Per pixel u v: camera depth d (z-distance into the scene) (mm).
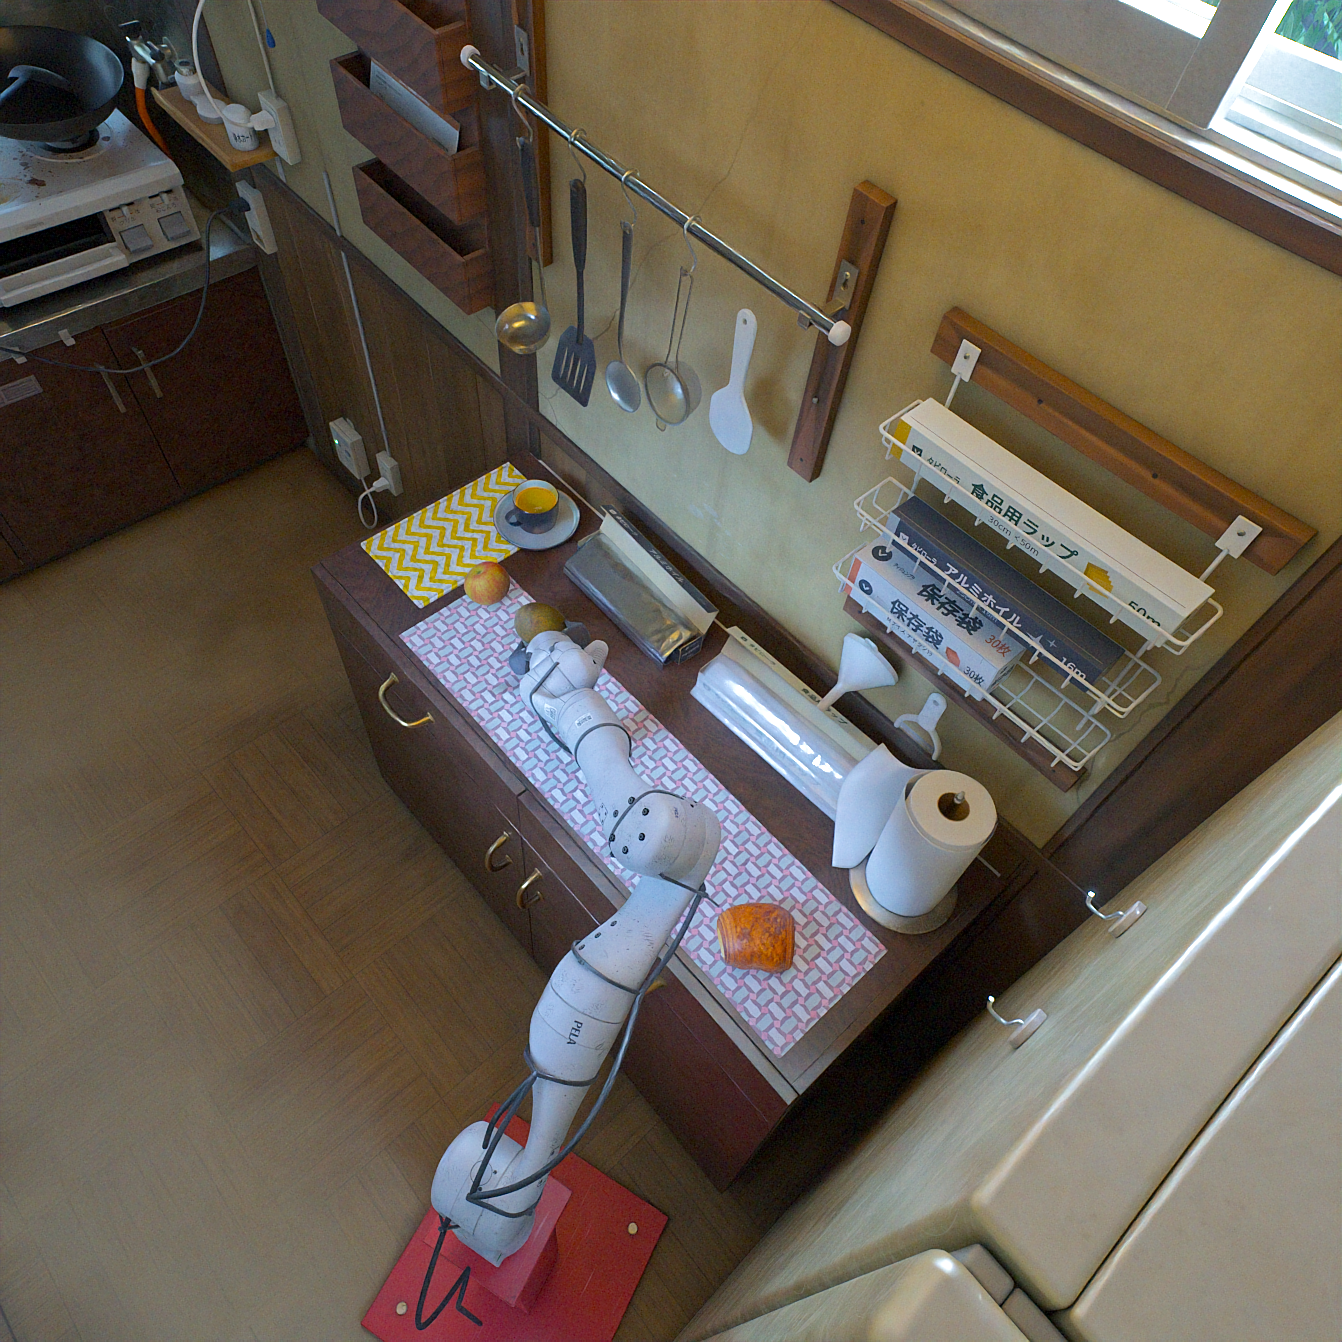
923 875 1370
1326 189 794
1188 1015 494
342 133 1851
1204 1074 481
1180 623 964
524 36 1309
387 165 1656
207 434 2752
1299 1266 444
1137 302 918
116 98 2247
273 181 2174
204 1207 2005
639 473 1702
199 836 2393
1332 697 982
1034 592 1120
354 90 1609
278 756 2514
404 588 1761
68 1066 2124
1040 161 917
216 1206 2006
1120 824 1284
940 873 1355
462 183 1549
